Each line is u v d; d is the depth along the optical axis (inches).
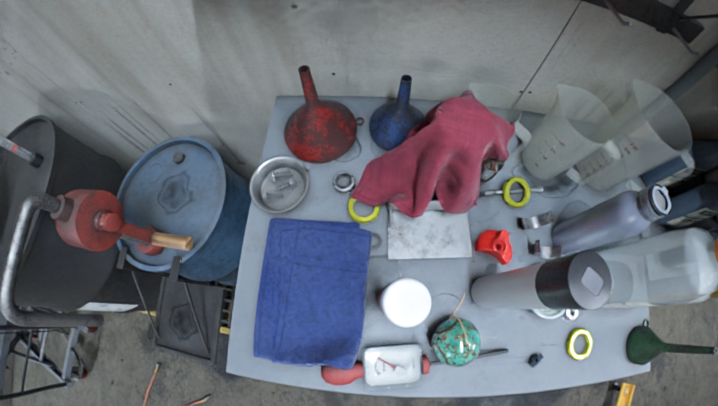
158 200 24.50
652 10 9.51
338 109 20.15
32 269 17.02
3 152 21.24
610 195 18.67
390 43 17.52
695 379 36.14
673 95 14.12
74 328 43.49
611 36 12.83
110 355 48.08
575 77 17.05
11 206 18.16
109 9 13.65
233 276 32.71
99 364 47.27
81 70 18.96
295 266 17.80
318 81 21.79
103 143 33.24
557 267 8.59
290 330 16.44
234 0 14.50
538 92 19.53
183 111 26.22
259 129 29.30
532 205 18.87
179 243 19.40
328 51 18.66
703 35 9.51
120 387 45.58
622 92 16.90
